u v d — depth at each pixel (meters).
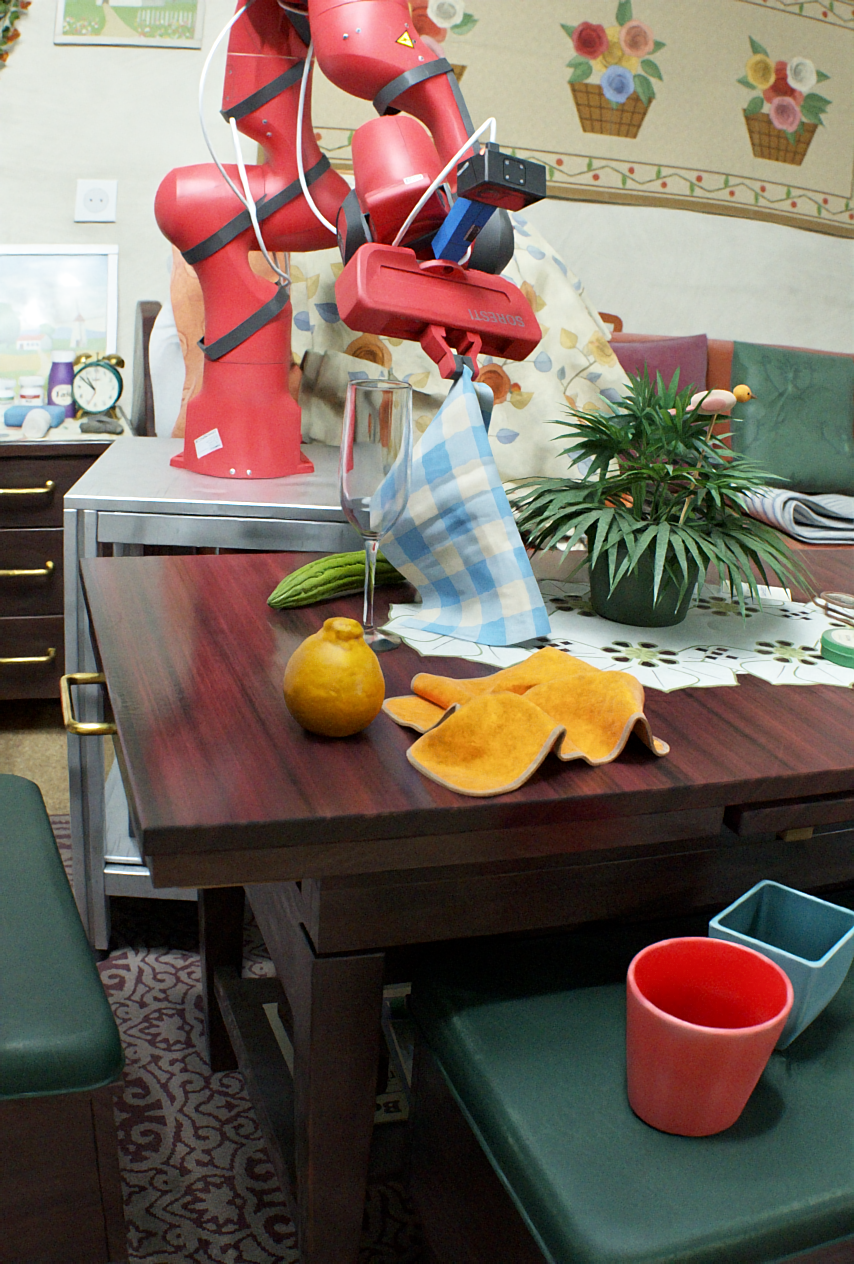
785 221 2.860
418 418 1.988
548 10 2.526
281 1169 1.048
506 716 0.851
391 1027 1.244
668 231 2.784
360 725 0.870
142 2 2.265
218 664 1.000
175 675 0.970
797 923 0.882
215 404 1.560
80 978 0.875
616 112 2.643
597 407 2.134
